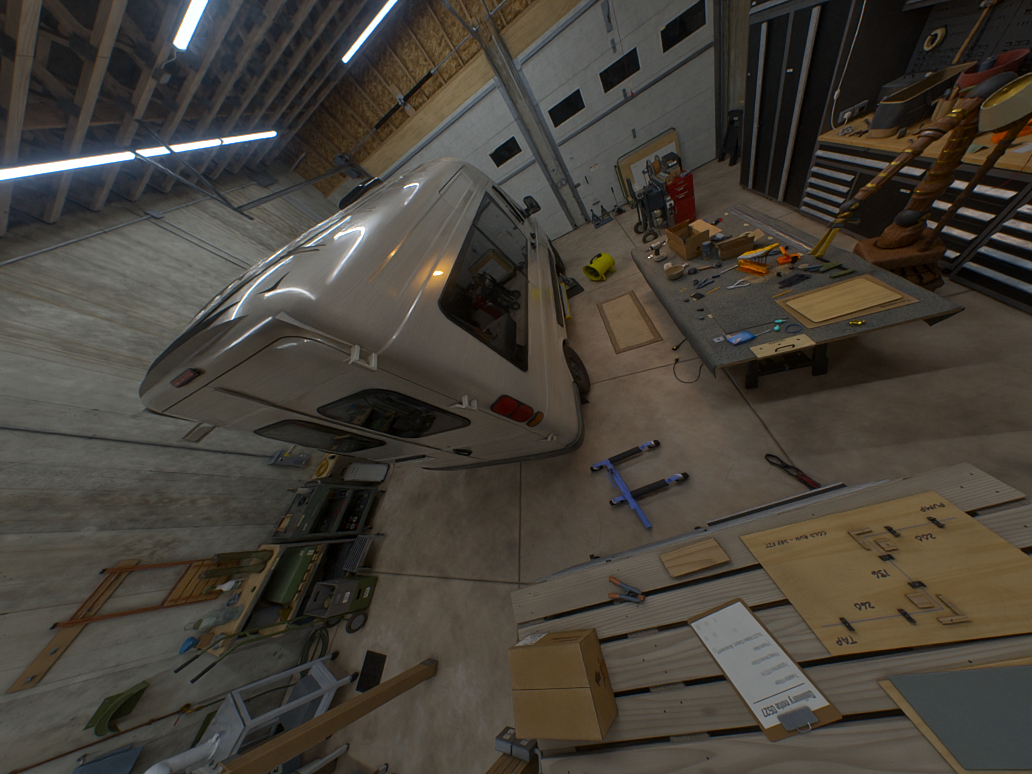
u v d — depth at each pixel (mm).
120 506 2306
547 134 4689
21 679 1764
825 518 934
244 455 3060
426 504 3265
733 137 4440
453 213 1969
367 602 2777
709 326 2003
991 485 821
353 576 3035
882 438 1737
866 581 816
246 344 915
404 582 2757
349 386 1144
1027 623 667
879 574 812
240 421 1477
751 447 2045
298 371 1049
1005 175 1584
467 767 1724
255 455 3120
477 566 2495
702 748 782
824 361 2000
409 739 1953
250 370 1039
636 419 2634
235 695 2039
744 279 2114
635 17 3615
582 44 3805
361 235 1168
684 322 2145
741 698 800
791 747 720
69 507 2124
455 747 1809
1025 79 1055
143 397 1322
